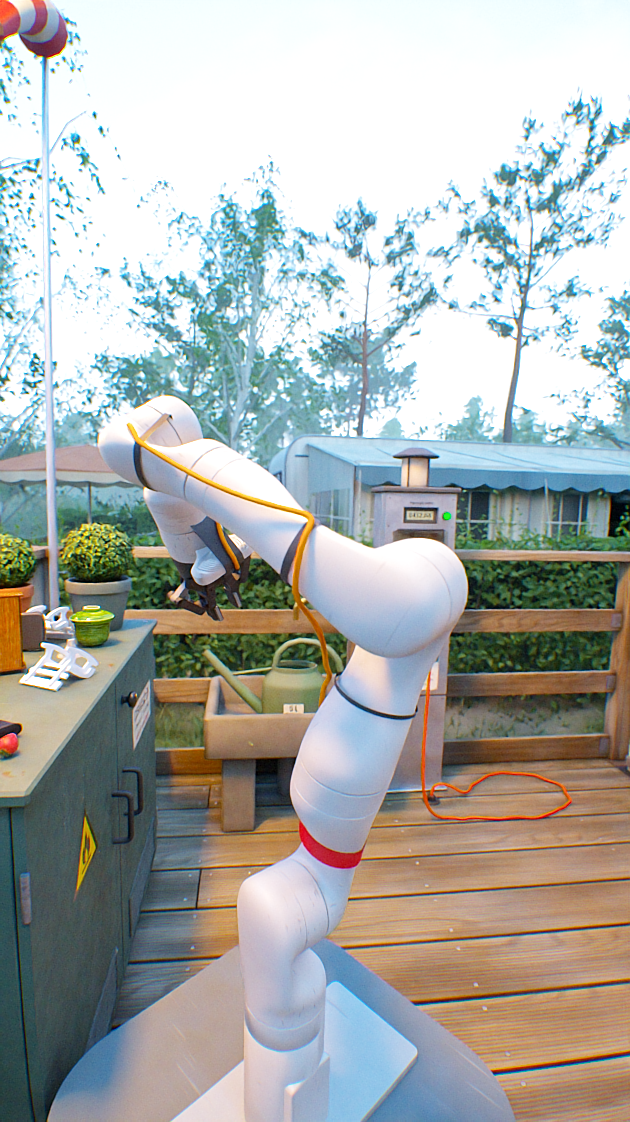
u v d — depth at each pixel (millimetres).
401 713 474
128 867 1098
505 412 18508
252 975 560
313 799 483
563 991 1081
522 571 3554
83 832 783
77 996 753
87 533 1209
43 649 1094
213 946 1184
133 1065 664
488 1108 617
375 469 4496
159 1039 699
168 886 1371
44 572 1793
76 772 752
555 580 3929
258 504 453
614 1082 892
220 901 1322
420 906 1316
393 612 384
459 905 1320
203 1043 695
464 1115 609
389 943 1204
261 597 3512
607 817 1710
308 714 1565
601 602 3728
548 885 1402
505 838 1596
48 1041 636
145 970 1119
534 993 1078
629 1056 940
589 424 24683
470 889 1379
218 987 779
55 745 664
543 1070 920
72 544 1197
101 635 1114
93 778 838
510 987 1091
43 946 624
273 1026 550
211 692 1733
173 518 598
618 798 1825
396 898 1343
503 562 3888
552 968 1137
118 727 1009
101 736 887
